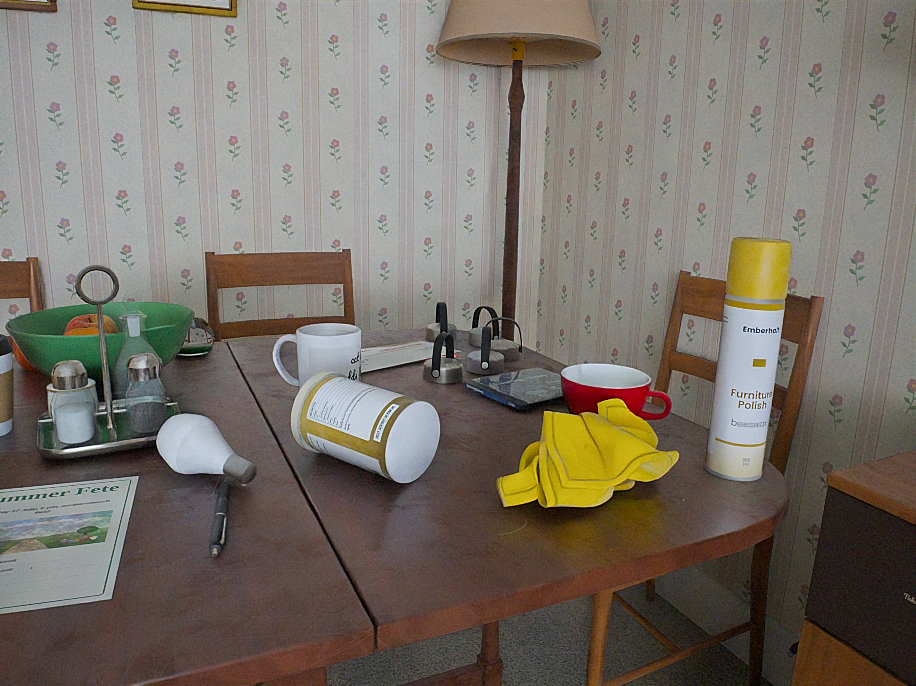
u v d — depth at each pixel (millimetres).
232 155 1701
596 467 606
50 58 1487
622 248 1773
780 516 618
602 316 1876
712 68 1440
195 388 921
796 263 1292
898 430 1128
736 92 1387
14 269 1512
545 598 494
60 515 563
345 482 648
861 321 1177
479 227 2037
